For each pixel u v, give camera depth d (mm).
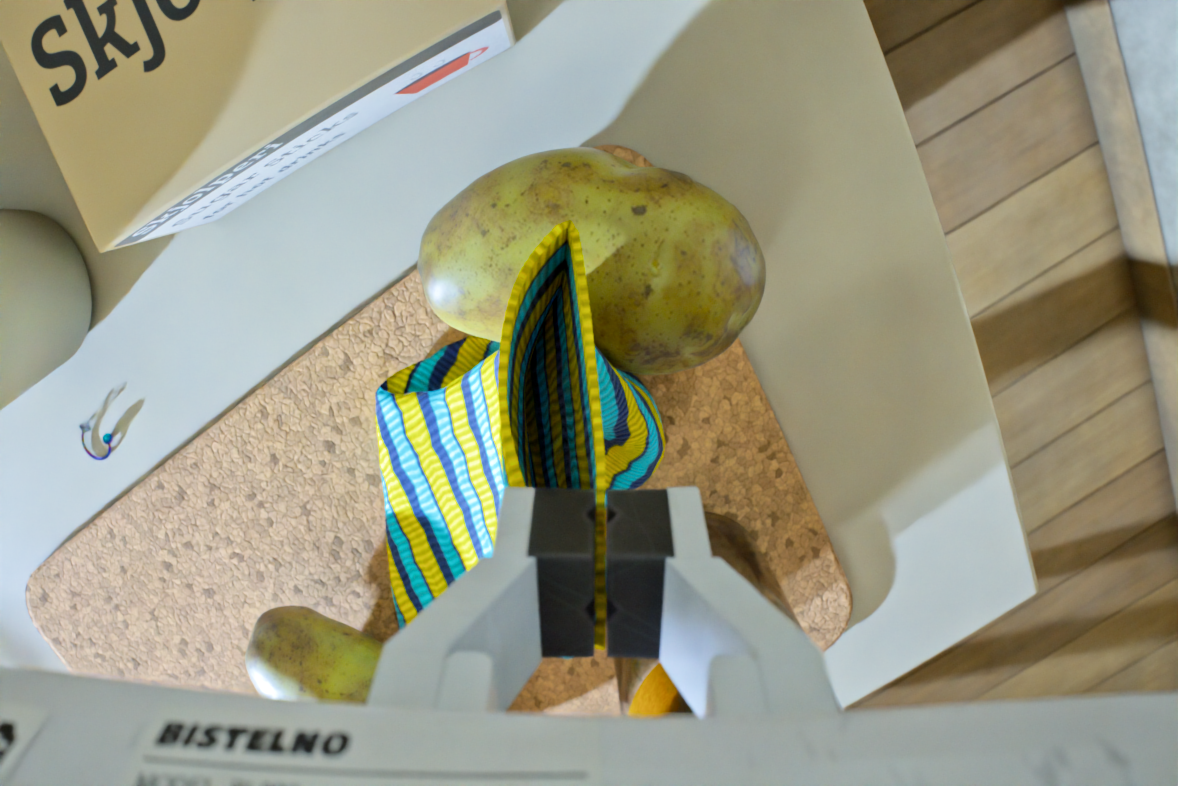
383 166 231
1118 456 1249
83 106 157
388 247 238
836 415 256
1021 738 58
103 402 250
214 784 57
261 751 60
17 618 274
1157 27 896
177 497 256
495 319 204
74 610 269
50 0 151
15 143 224
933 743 59
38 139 224
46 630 271
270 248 237
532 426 179
